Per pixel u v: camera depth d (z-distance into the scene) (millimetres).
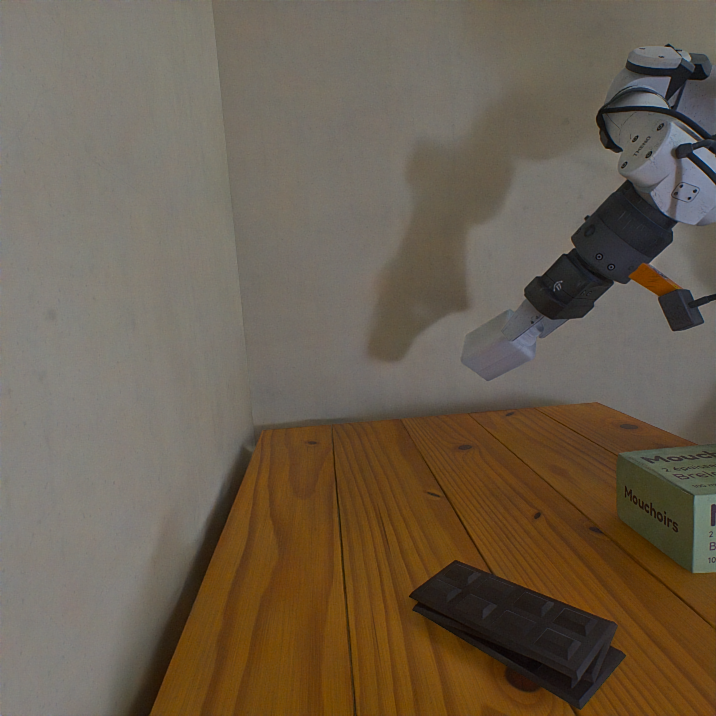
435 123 1007
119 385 394
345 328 1049
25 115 291
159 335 500
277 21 961
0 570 240
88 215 363
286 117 985
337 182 1009
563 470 673
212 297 758
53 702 275
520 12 990
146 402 450
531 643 338
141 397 439
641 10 1006
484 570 458
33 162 296
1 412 250
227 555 513
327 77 981
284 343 1044
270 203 1005
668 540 456
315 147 997
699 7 1014
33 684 259
